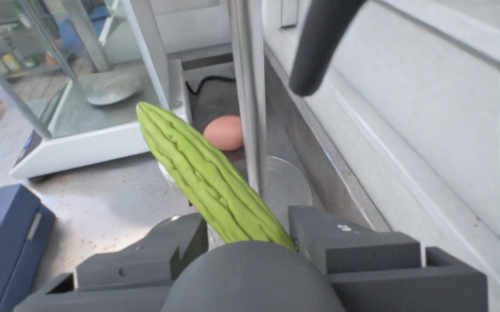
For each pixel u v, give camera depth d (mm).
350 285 82
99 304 82
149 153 465
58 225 379
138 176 430
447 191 153
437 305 82
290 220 170
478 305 82
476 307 82
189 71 653
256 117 253
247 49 202
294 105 388
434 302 82
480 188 137
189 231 140
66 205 403
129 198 402
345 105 219
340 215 312
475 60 125
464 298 82
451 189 154
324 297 60
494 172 128
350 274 86
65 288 98
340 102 226
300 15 310
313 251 111
